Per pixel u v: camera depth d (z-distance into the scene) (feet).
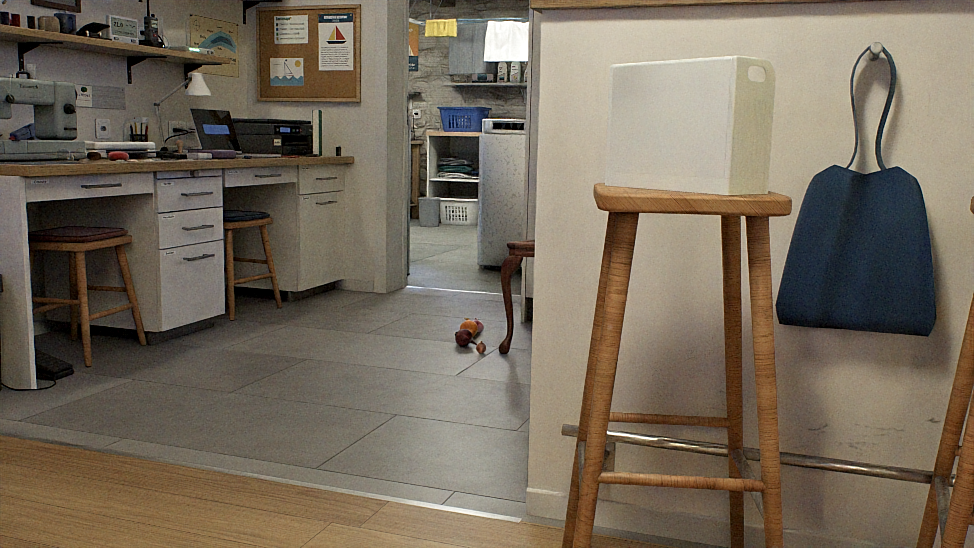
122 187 10.864
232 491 7.106
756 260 4.572
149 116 14.156
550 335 6.571
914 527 5.908
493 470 7.673
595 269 6.389
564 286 6.484
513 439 8.471
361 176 16.005
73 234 10.782
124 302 11.876
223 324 13.237
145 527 6.429
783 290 5.813
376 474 7.526
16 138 11.249
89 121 12.980
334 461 7.803
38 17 11.997
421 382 10.358
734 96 4.439
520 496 7.129
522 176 18.578
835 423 5.985
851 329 5.729
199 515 6.649
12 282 9.574
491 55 25.942
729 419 5.692
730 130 4.467
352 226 16.203
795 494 6.137
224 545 6.176
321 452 8.016
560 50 6.257
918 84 5.542
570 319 6.503
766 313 4.579
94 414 8.944
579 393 6.558
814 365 5.979
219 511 6.727
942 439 5.292
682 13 5.950
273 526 6.491
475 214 28.701
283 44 16.111
